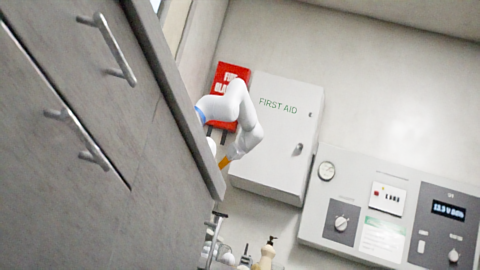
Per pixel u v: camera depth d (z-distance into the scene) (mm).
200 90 3381
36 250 909
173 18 2849
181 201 1497
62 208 960
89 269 1087
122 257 1216
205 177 1641
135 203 1230
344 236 2998
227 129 3317
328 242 3003
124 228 1200
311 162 3206
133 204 1221
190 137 1436
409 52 3317
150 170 1274
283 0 3526
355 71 3333
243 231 3173
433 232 2939
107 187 1097
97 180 1055
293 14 3490
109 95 1042
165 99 1302
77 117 964
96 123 1016
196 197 1606
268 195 3173
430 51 3301
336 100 3302
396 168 3057
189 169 1511
